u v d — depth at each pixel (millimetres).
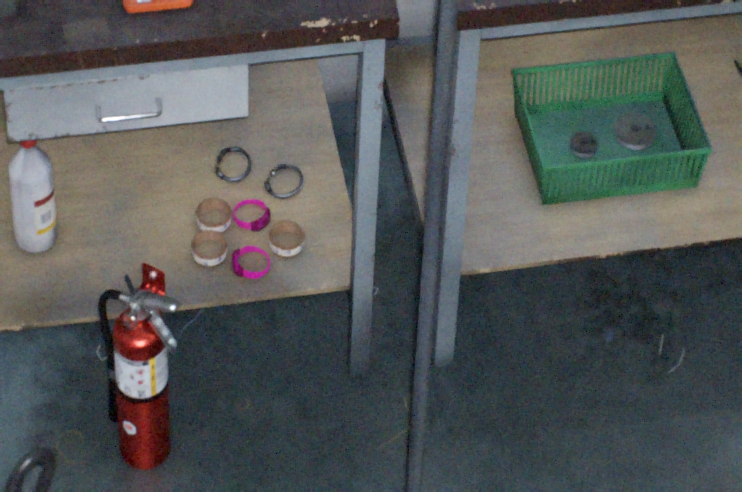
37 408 4319
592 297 4583
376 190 4090
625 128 4584
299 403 4357
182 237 4362
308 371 4413
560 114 4645
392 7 3829
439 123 2463
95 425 4297
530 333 4508
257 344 4455
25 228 4271
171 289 4267
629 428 4351
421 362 2711
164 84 3830
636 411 4381
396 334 4490
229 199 4438
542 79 4595
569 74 4737
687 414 4382
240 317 4502
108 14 3783
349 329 4348
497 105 4661
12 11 3758
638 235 4421
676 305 4578
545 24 3914
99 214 4394
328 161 4524
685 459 4305
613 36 4827
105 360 4409
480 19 3850
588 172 4420
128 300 4016
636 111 4661
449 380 4414
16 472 3299
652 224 4444
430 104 4654
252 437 4294
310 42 3806
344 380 4402
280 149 4542
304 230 4389
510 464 4275
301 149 4545
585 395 4403
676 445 4328
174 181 4466
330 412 4345
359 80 3946
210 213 4410
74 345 4432
